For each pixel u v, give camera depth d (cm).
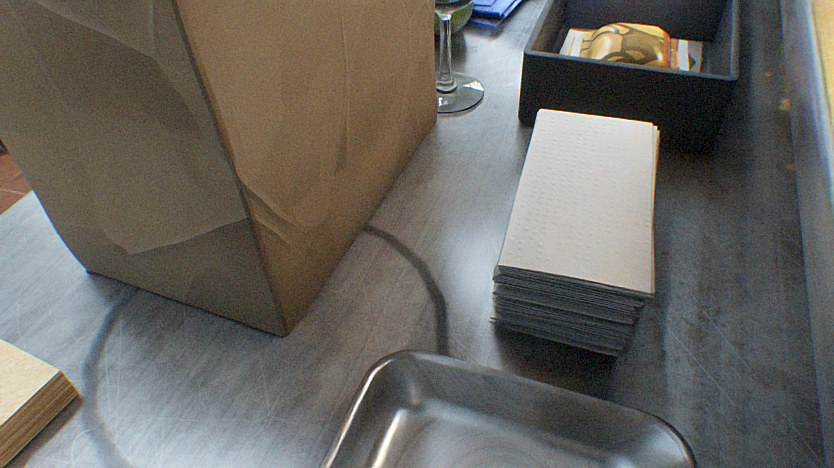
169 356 38.7
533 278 35.7
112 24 26.5
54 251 45.8
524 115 54.2
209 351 38.9
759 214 45.8
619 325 35.9
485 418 34.4
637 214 37.7
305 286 39.4
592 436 32.6
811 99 30.3
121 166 34.6
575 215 37.8
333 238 41.1
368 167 43.2
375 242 45.2
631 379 36.3
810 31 34.4
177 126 29.5
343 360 38.0
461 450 33.5
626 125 44.2
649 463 31.4
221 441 34.5
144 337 39.9
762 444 33.3
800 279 41.3
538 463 32.8
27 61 31.0
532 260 35.2
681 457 30.1
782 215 45.7
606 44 51.4
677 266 42.5
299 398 36.3
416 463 33.0
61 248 46.0
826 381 21.0
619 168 40.9
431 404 35.2
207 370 37.9
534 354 37.8
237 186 30.5
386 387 34.5
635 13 63.3
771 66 60.4
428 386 35.0
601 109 51.2
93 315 41.3
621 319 35.3
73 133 33.9
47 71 30.9
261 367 37.9
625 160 41.5
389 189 49.1
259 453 33.9
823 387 21.3
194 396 36.6
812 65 32.1
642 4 62.5
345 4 34.6
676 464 30.2
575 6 64.9
